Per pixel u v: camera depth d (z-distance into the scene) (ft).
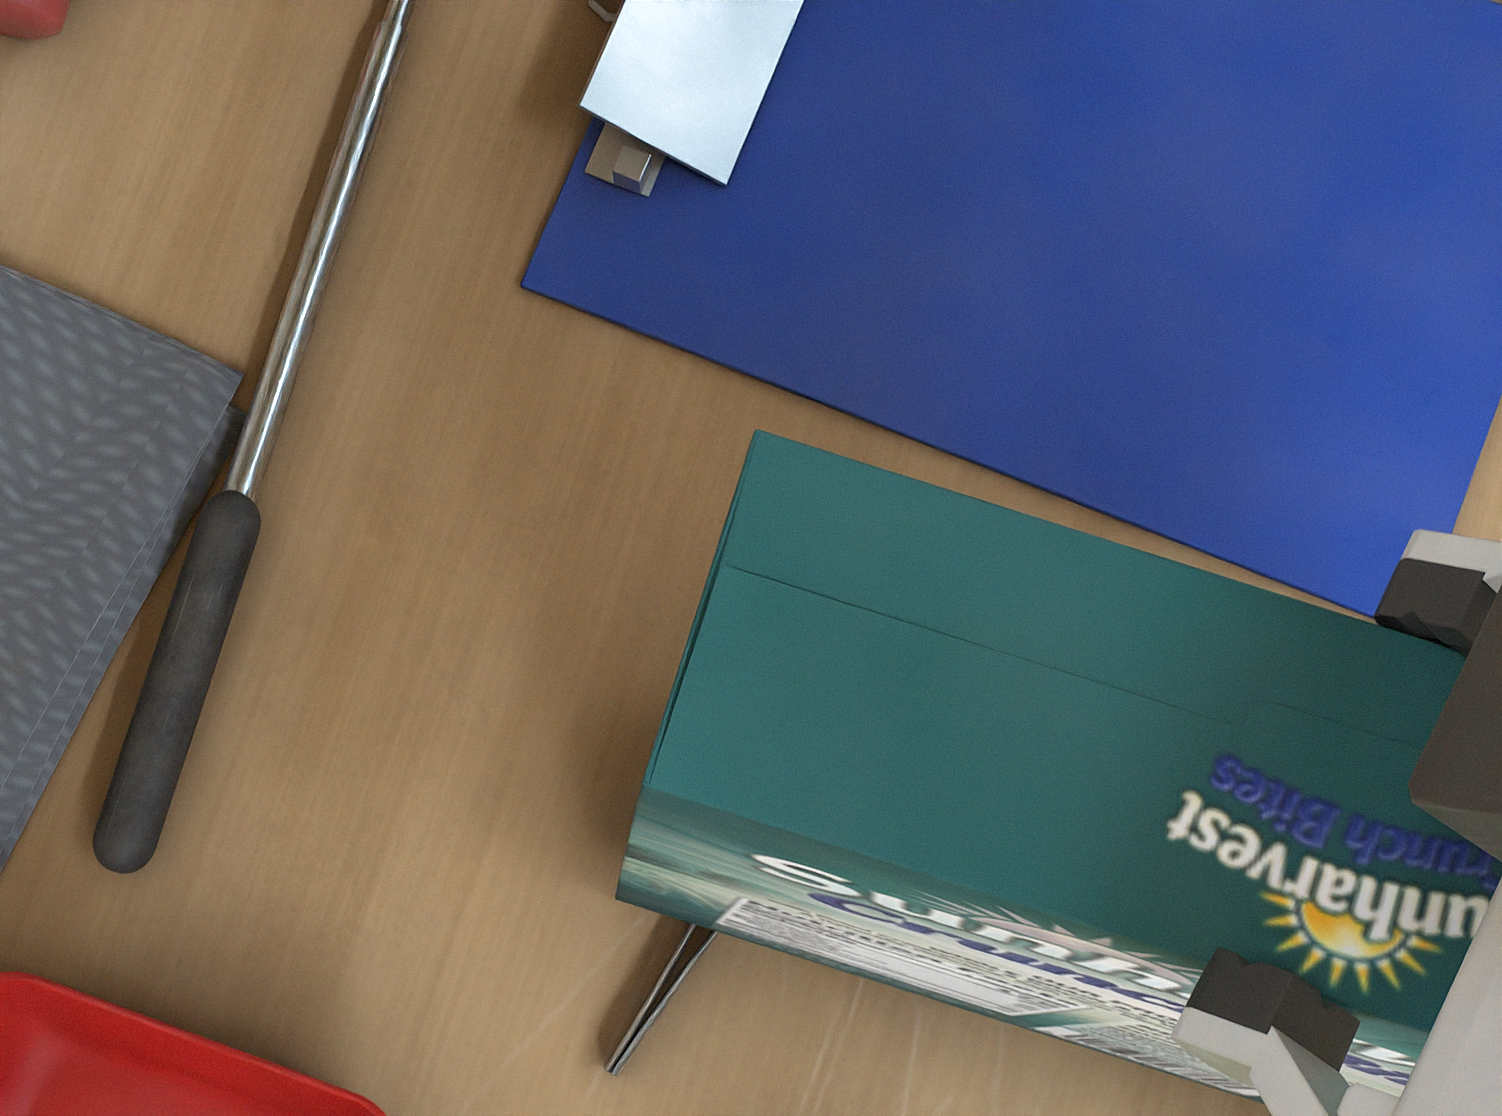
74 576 2.366
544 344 2.417
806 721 1.339
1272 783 1.346
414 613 2.373
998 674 1.347
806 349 2.408
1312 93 2.454
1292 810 1.344
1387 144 2.446
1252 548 2.379
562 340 2.418
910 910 1.546
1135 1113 2.302
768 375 2.404
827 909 1.718
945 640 1.349
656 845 1.645
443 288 2.426
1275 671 1.358
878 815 1.335
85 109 2.453
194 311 2.421
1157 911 1.335
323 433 2.402
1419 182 2.440
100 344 2.401
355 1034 2.309
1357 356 2.411
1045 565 1.361
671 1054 2.308
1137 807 1.341
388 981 2.317
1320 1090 1.263
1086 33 2.463
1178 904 1.336
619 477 2.396
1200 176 2.440
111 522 2.375
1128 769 1.343
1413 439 2.398
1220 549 2.379
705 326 2.411
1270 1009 1.292
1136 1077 2.307
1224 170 2.441
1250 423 2.399
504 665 2.366
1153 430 2.398
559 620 2.373
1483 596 1.337
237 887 2.330
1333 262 2.426
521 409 2.407
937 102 2.450
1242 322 2.416
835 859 1.394
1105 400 2.402
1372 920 1.338
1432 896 1.341
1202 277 2.423
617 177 2.410
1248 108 2.451
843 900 1.618
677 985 2.290
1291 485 2.390
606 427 2.404
